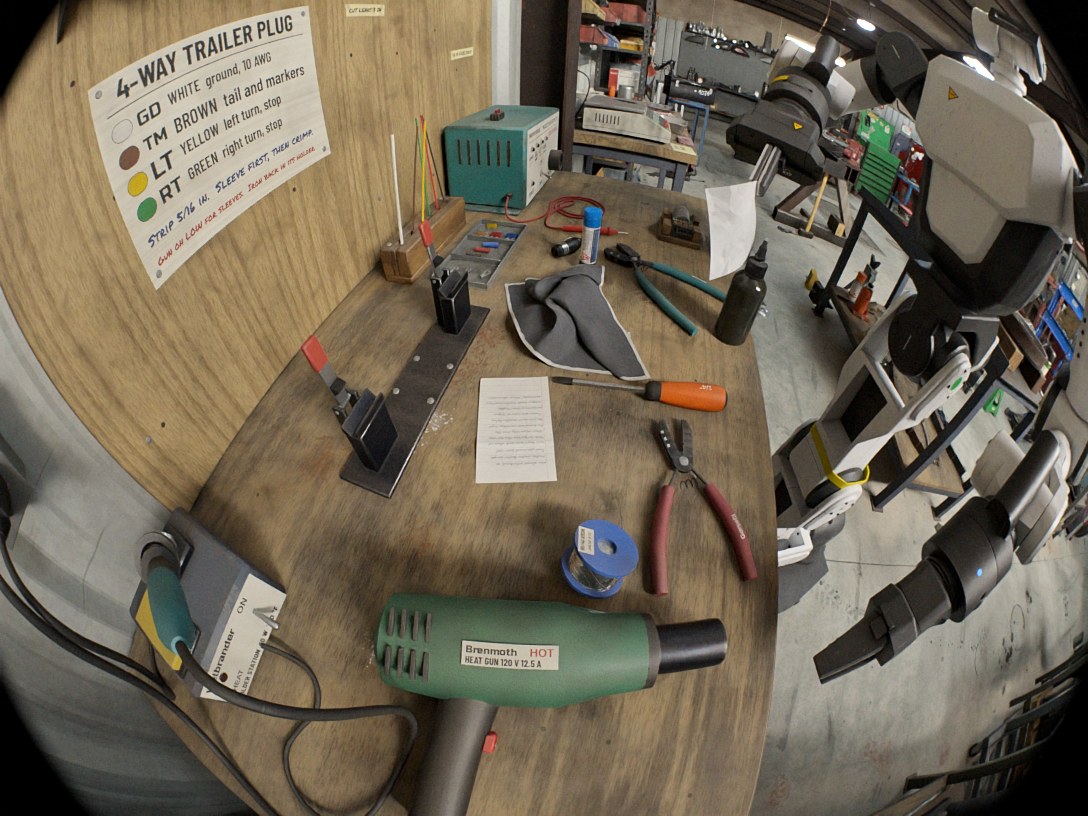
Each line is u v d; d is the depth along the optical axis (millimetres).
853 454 529
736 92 6756
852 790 481
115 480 201
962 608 130
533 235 635
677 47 6828
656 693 223
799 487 712
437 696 185
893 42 228
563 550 300
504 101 920
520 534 308
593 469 350
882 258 3103
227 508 293
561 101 1042
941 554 167
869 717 662
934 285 323
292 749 166
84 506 157
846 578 1044
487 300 509
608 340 454
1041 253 122
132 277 178
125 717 122
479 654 186
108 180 121
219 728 154
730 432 380
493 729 205
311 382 406
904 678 710
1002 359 558
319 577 267
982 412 1612
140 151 142
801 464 660
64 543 121
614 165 2349
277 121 282
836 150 2556
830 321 2091
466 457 353
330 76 323
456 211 603
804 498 653
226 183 252
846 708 719
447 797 143
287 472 328
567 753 194
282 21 213
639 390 399
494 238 604
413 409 381
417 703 213
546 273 556
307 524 296
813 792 539
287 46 240
